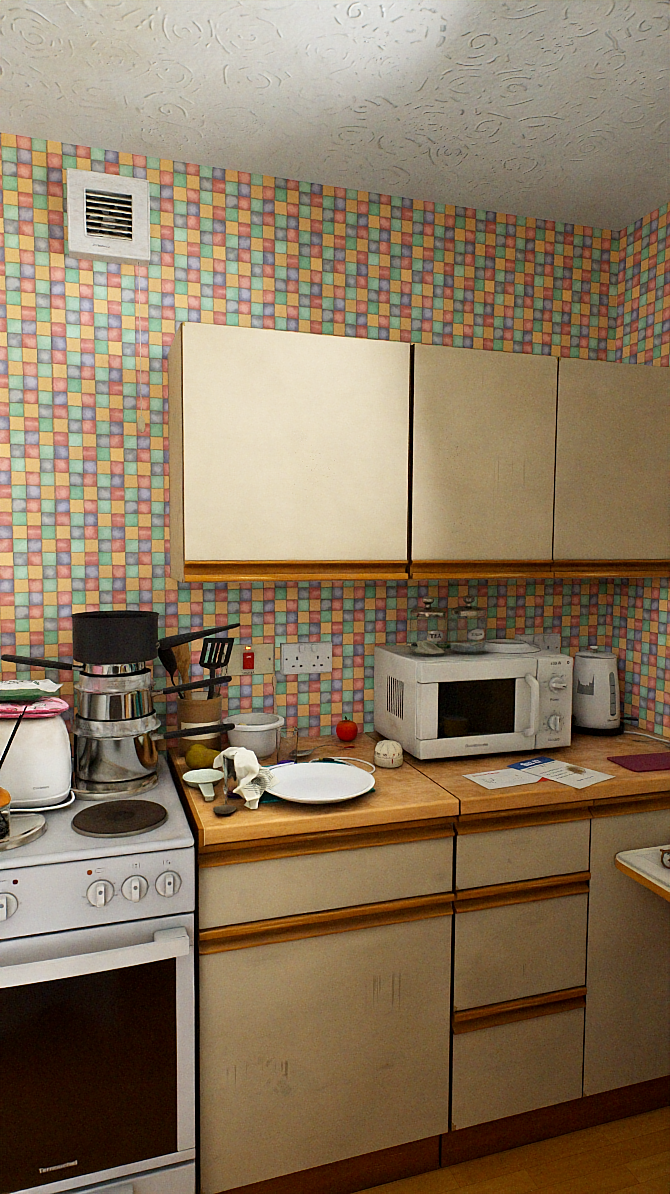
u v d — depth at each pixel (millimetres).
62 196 1836
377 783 1725
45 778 1528
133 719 1706
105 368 1896
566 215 2214
